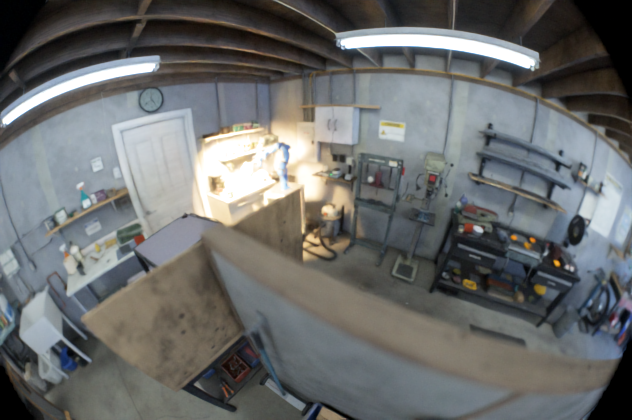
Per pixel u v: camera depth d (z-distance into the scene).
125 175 1.591
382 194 2.678
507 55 0.449
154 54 0.958
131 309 0.420
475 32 0.717
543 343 0.988
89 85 0.767
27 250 0.587
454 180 2.004
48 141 0.684
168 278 0.530
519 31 0.315
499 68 1.104
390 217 2.327
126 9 0.297
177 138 2.080
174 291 0.556
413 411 0.359
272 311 0.501
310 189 3.404
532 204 1.430
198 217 1.688
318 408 0.865
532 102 1.016
